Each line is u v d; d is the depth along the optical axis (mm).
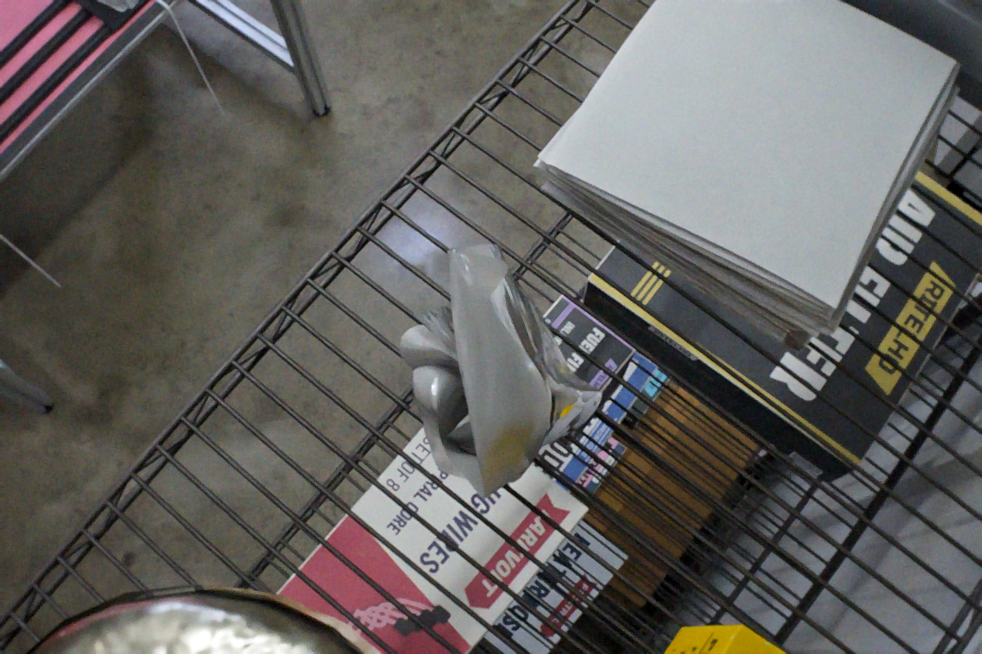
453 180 2589
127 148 2646
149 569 2296
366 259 2527
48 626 2254
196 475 2365
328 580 856
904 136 546
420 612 846
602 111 554
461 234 2542
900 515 1028
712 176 540
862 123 548
